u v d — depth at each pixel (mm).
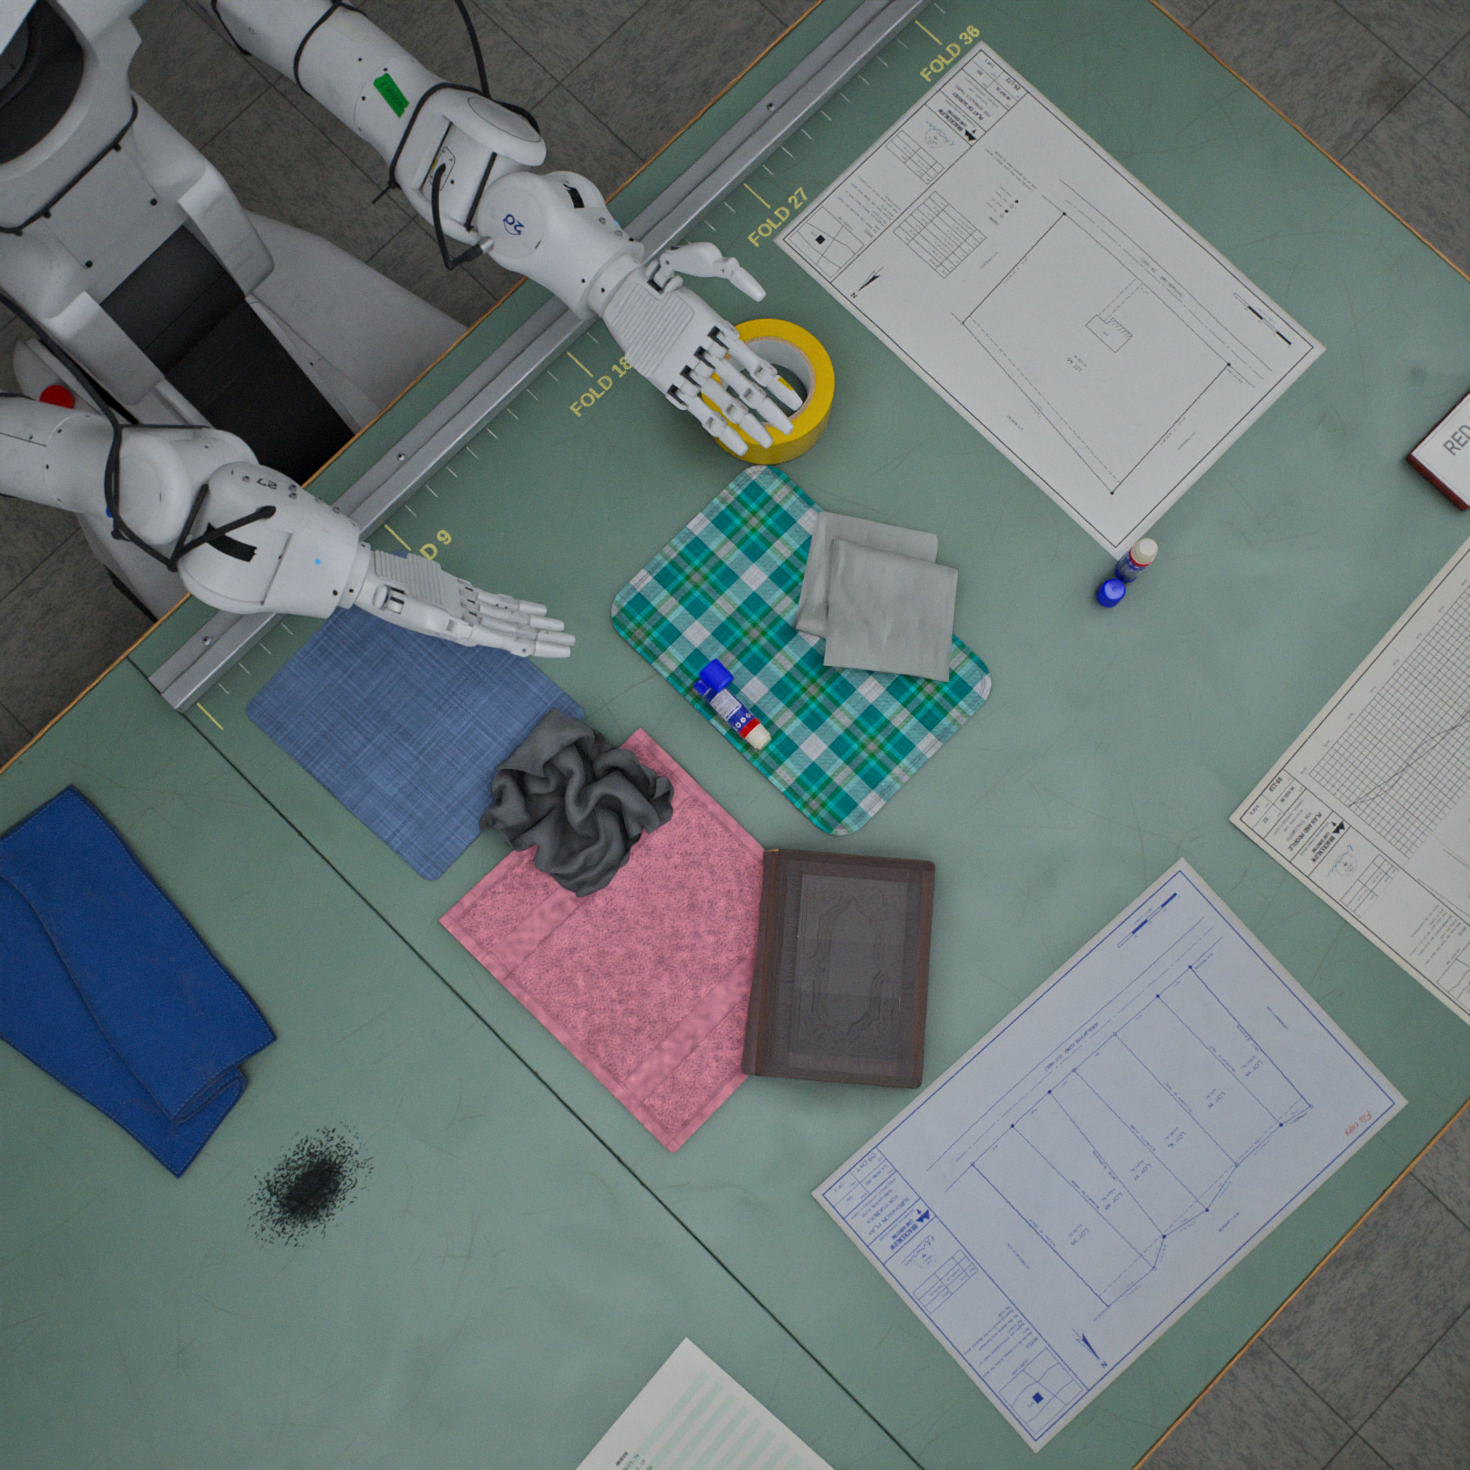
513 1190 1437
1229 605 1510
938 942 1467
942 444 1533
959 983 1462
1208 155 1573
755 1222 1433
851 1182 1437
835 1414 1410
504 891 1470
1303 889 1473
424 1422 1410
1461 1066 1451
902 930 1425
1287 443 1532
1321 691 1499
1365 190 1570
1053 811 1484
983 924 1469
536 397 1540
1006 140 1575
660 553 1515
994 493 1526
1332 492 1525
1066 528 1521
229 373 1692
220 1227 1433
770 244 1561
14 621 2430
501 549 1519
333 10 1413
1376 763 1489
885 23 1569
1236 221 1563
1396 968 1463
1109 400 1538
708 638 1503
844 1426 1409
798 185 1570
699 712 1497
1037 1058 1452
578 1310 1423
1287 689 1499
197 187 1442
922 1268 1427
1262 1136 1442
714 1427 1408
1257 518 1522
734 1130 1444
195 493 1279
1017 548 1518
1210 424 1535
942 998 1460
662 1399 1411
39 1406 1413
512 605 1404
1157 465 1529
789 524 1519
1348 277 1555
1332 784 1486
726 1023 1453
